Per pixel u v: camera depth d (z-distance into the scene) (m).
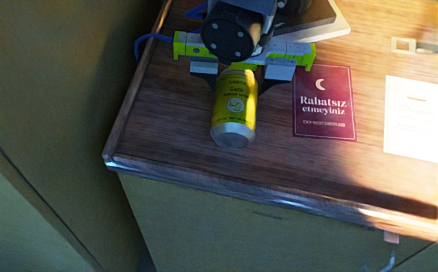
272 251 0.863
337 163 0.643
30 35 0.490
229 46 0.461
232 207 0.704
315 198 0.591
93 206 0.821
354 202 0.593
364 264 0.807
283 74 0.586
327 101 0.697
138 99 0.690
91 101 0.706
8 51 0.455
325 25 0.762
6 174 0.503
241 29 0.436
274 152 0.650
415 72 0.733
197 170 0.607
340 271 0.879
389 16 0.797
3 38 0.442
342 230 0.685
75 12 0.587
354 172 0.637
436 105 0.699
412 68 0.737
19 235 0.774
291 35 0.748
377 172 0.638
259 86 0.641
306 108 0.689
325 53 0.748
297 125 0.673
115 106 0.828
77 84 0.640
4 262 1.113
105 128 0.798
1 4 0.428
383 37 0.771
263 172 0.633
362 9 0.804
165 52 0.739
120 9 0.749
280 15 0.751
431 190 0.626
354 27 0.781
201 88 0.704
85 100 0.681
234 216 0.738
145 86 0.703
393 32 0.777
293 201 0.603
